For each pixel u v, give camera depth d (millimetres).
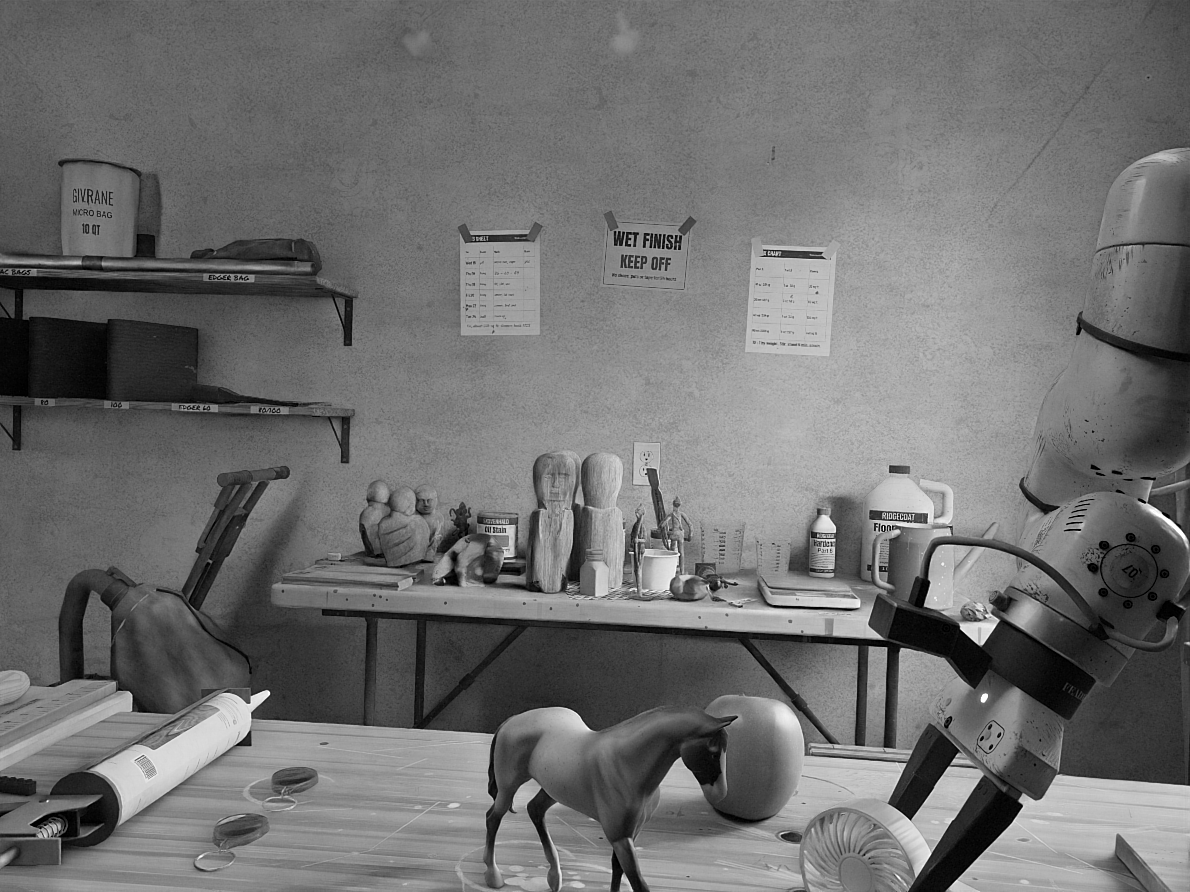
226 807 841
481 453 2791
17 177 2913
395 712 2834
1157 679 2620
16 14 2901
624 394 2746
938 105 2643
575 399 2760
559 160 2750
